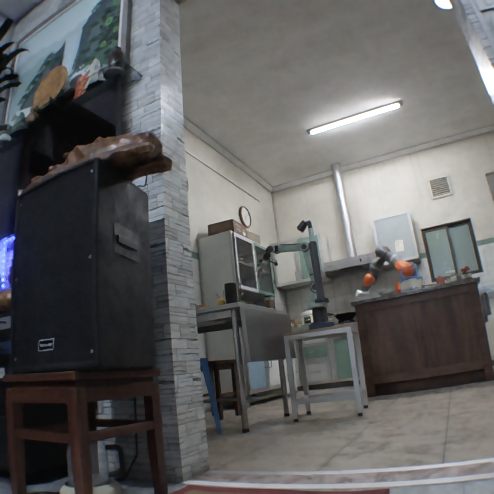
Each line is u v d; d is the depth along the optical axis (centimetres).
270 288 483.7
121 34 187.6
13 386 111.2
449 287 319.3
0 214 195.3
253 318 247.9
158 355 142.0
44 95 196.2
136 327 117.6
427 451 126.5
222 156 534.7
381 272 559.2
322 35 349.8
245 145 529.3
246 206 567.3
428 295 326.1
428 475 99.8
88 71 196.7
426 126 515.2
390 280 551.1
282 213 650.9
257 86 415.3
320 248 573.2
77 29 213.3
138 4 193.0
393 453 132.9
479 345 299.6
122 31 187.8
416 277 339.2
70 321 104.0
